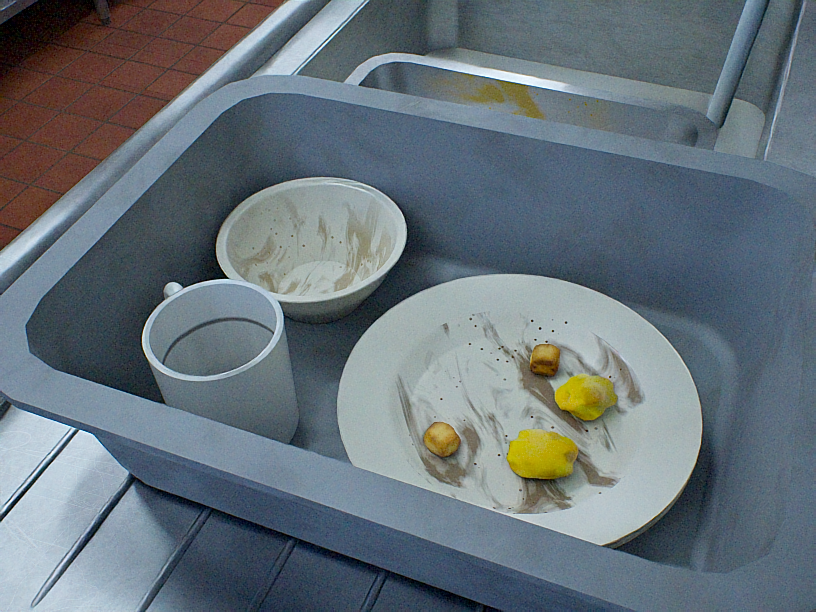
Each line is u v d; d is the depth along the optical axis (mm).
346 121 645
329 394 599
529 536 381
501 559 373
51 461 572
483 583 458
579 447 541
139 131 809
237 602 498
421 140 630
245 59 904
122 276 560
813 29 942
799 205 536
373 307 658
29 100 2607
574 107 757
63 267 517
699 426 529
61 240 535
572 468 517
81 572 515
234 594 502
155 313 524
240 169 663
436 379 585
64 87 2654
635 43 1145
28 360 465
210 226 640
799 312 489
